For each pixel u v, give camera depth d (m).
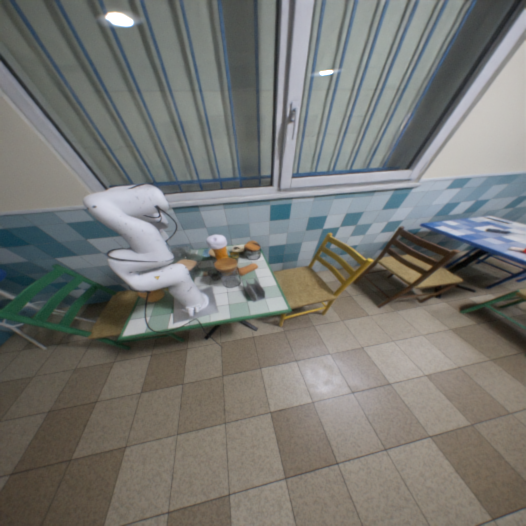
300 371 1.050
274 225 1.197
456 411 0.871
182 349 1.191
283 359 1.111
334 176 0.979
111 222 0.365
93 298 1.521
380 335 1.223
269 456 0.769
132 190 0.398
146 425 0.870
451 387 0.955
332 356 1.116
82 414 0.916
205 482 0.716
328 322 1.326
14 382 1.057
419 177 1.098
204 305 0.711
